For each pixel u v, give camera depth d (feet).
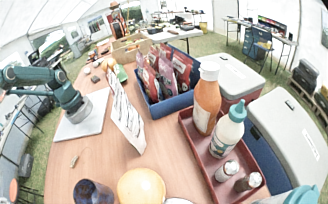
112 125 1.456
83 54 17.330
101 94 1.923
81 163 1.157
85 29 21.529
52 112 6.897
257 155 1.275
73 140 1.420
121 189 0.661
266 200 0.382
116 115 0.739
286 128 0.923
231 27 8.463
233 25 8.076
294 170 0.576
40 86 8.175
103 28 22.872
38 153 4.481
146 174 0.715
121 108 0.850
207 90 0.748
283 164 0.759
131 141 0.926
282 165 0.778
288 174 0.650
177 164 0.980
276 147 0.892
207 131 1.002
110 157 1.157
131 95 1.783
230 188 0.705
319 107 1.820
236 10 6.642
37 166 3.932
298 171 0.530
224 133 0.668
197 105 0.918
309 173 0.396
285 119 1.001
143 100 1.645
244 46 6.319
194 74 1.334
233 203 0.605
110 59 2.361
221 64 2.306
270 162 0.998
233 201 0.624
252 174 0.524
